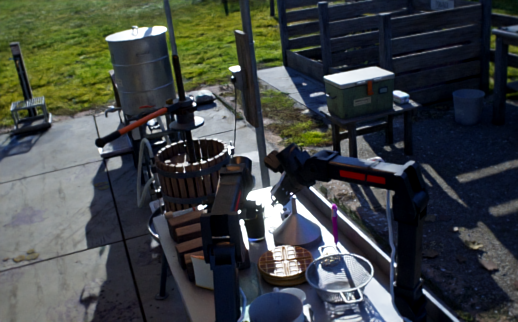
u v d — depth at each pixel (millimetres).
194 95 6700
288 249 1792
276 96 6547
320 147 4944
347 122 4241
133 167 5027
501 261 3068
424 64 5460
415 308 1415
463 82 5692
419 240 1316
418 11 6562
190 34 11280
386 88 4292
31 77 9295
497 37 4661
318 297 1605
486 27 5509
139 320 2984
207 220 1222
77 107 7193
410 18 5229
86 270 3512
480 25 5516
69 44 12301
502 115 4909
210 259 1229
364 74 4348
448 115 5314
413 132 5021
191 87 7371
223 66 8182
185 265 1816
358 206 3873
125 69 4310
